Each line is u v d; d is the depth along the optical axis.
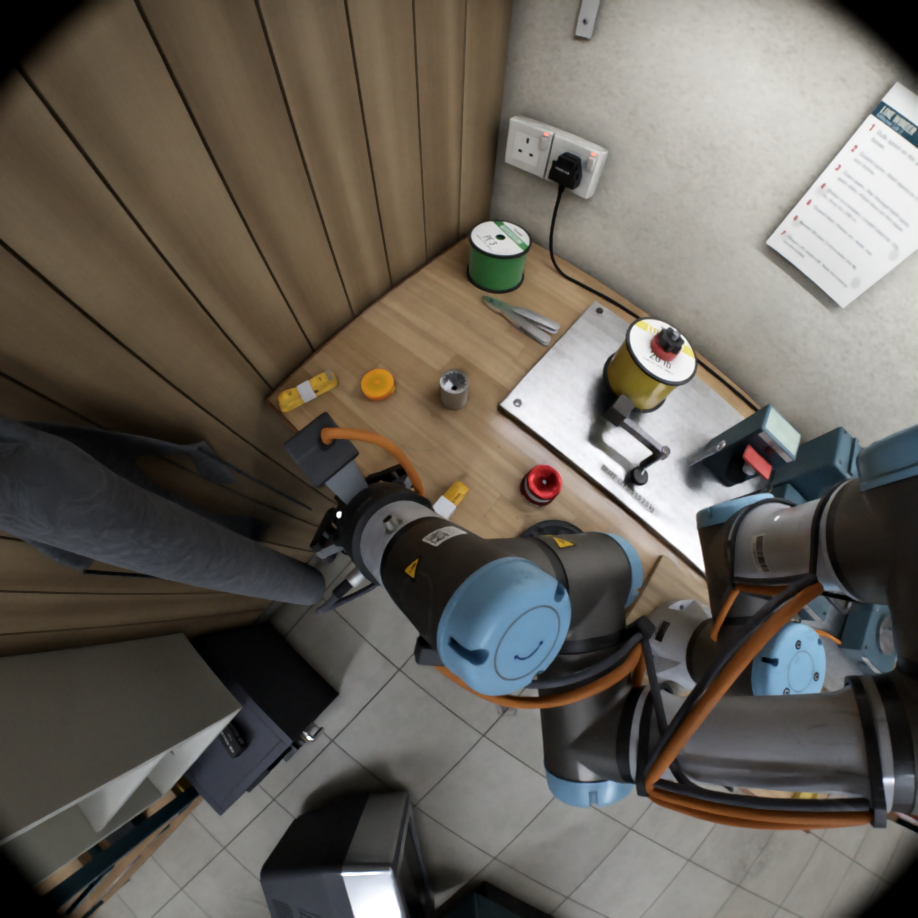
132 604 0.491
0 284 0.142
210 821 0.877
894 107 0.137
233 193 0.266
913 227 0.191
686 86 0.262
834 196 0.236
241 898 0.767
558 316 0.578
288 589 0.575
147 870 0.749
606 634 0.183
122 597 0.459
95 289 0.214
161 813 0.513
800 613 0.399
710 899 0.784
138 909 0.668
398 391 0.521
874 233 0.228
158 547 0.295
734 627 0.261
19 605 0.275
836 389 0.402
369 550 0.219
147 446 0.363
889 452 0.090
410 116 0.344
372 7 0.200
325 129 0.284
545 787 1.005
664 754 0.122
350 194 0.381
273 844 0.874
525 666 0.139
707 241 0.411
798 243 0.308
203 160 0.218
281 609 1.185
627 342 0.407
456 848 0.916
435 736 1.066
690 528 0.457
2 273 0.139
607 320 0.566
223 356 0.400
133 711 0.405
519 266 0.547
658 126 0.325
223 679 0.736
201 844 0.834
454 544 0.171
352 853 0.639
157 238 0.235
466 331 0.560
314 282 0.447
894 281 0.246
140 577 0.441
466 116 0.404
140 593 0.501
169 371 0.342
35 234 0.146
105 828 0.369
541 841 0.928
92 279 0.206
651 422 0.507
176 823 0.754
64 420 0.251
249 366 0.451
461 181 0.516
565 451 0.487
